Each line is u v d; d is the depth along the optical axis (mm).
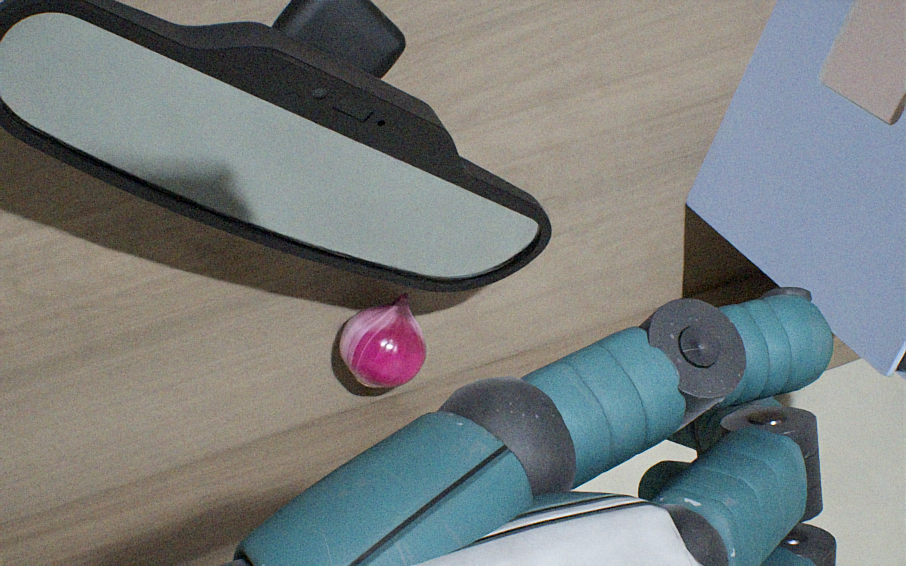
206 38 484
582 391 209
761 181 642
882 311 558
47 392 632
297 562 178
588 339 700
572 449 205
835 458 625
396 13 604
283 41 497
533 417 202
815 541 244
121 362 636
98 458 655
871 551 574
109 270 615
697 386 216
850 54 609
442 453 192
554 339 705
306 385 672
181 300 632
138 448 659
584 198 674
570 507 195
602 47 641
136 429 654
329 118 514
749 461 219
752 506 209
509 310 689
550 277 688
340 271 651
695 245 706
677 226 698
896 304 552
